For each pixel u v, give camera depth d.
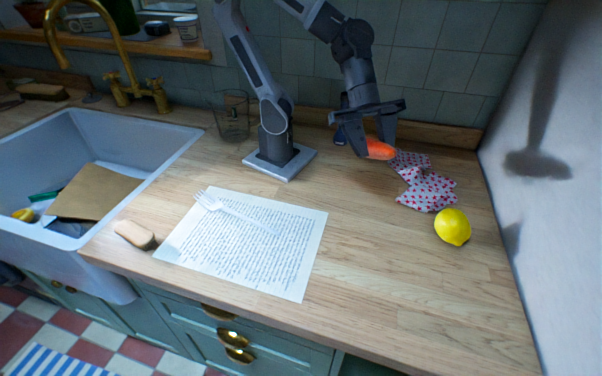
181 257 0.518
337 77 0.780
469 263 0.504
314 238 0.549
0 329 1.272
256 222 0.569
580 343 0.338
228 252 0.525
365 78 0.503
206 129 0.891
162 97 0.923
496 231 0.559
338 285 0.474
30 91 1.014
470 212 0.599
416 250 0.527
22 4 1.063
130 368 1.151
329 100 0.831
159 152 0.992
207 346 0.886
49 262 0.649
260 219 0.587
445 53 0.663
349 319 0.431
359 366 0.741
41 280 1.022
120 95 0.974
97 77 1.066
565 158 0.428
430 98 0.738
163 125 0.915
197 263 0.508
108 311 0.978
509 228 0.541
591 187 0.369
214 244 0.539
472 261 0.508
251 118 0.927
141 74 0.990
